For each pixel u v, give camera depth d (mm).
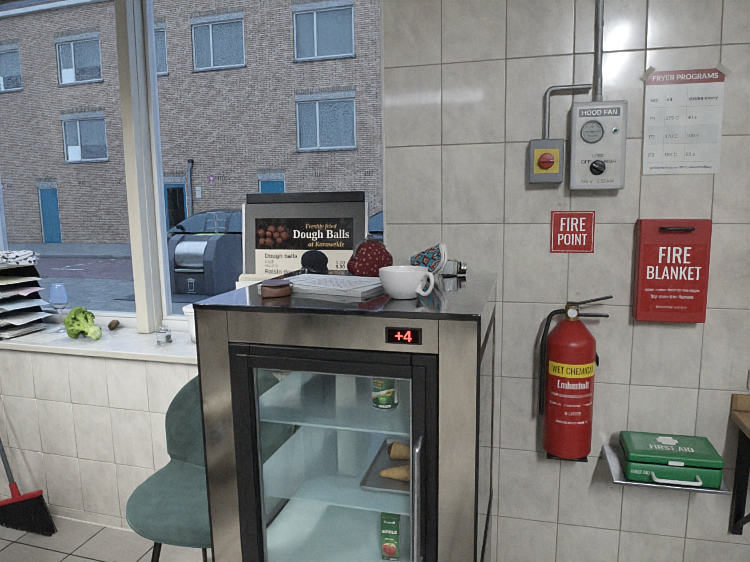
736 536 1719
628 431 1678
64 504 2471
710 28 1539
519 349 1819
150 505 1710
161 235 2556
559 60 1659
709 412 1689
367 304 1173
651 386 1726
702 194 1608
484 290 1324
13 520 2405
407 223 1859
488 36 1703
